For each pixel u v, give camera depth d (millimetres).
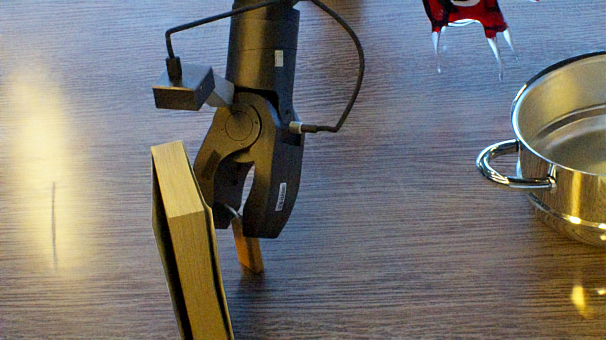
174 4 2043
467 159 1705
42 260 1654
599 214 1525
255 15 1545
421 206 1650
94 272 1628
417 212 1643
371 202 1665
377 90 1830
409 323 1510
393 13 1960
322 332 1515
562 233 1570
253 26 1545
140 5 2051
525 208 1626
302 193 1692
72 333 1557
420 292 1543
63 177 1768
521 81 1809
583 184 1513
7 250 1675
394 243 1607
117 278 1616
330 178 1707
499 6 1944
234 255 1623
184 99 1449
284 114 1553
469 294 1532
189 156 1771
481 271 1557
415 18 1945
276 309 1549
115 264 1634
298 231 1641
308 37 1939
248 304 1560
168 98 1454
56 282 1622
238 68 1549
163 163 1449
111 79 1918
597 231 1533
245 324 1537
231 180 1582
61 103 1889
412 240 1608
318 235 1632
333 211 1661
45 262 1651
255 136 1528
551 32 1883
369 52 1896
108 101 1880
